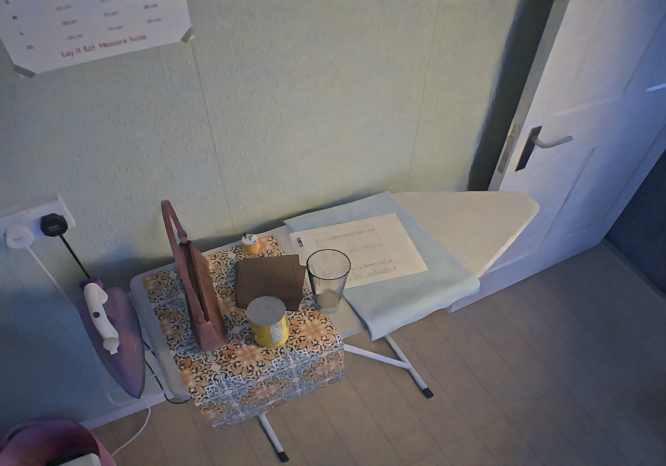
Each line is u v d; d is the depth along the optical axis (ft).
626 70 4.213
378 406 6.214
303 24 2.934
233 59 2.927
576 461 5.838
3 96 2.437
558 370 6.596
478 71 3.958
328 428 6.017
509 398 6.331
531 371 6.576
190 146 3.330
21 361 4.285
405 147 4.373
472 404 6.268
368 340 6.779
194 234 4.067
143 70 2.714
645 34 3.890
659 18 3.819
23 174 2.873
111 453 5.682
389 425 6.068
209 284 3.493
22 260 3.402
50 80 2.496
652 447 5.955
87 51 2.462
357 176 4.414
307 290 3.732
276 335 3.303
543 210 5.822
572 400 6.333
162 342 3.422
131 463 5.626
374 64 3.448
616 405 6.302
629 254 7.941
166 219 2.657
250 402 3.644
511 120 4.510
